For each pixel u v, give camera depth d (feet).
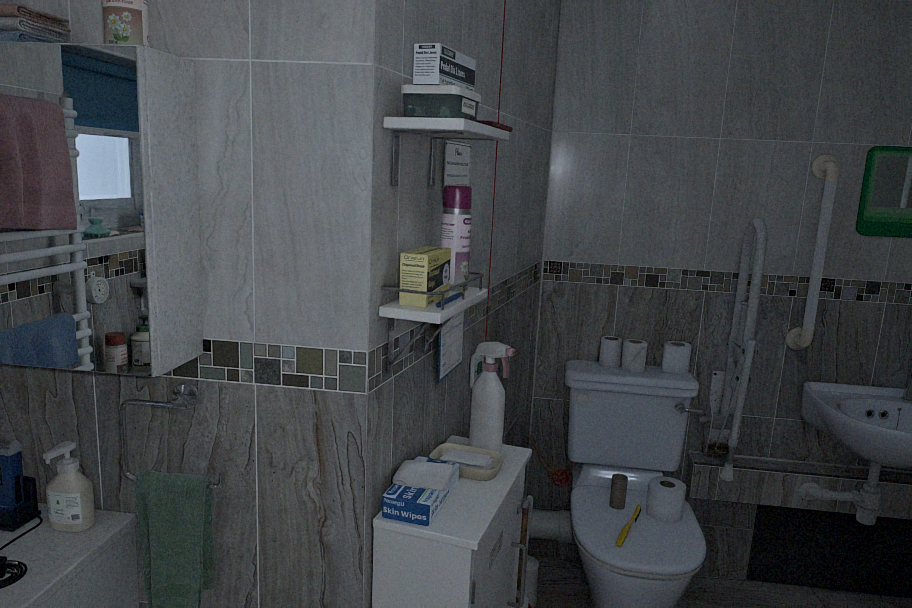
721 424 7.863
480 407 4.819
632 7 7.344
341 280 3.587
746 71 7.325
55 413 3.974
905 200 7.361
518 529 5.068
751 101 7.377
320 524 3.894
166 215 3.302
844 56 7.175
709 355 7.980
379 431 3.910
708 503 8.341
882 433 6.592
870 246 7.514
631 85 7.502
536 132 6.980
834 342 7.768
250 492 3.911
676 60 7.392
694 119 7.488
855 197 7.434
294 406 3.768
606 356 7.808
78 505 3.764
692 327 7.941
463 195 4.145
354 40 3.335
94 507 4.069
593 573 6.212
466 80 3.675
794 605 8.002
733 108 7.414
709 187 7.609
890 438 6.567
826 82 7.246
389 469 4.122
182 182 3.426
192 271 3.588
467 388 5.568
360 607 3.970
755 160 7.491
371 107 3.389
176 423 3.884
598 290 7.996
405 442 4.332
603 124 7.621
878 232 7.461
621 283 7.945
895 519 8.056
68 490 3.740
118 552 3.908
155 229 3.216
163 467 3.952
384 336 3.829
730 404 7.531
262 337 3.710
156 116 3.158
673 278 7.857
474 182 5.132
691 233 7.732
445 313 3.644
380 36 3.374
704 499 8.337
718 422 7.864
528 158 6.764
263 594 4.037
